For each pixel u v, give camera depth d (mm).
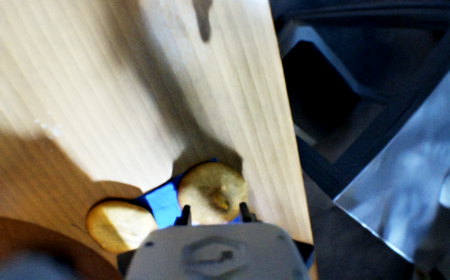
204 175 277
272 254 134
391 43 1138
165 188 289
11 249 283
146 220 287
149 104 247
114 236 287
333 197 345
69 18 202
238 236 154
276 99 272
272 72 259
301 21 820
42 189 261
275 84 265
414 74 342
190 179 278
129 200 288
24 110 224
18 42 199
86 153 255
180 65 238
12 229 272
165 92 245
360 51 1124
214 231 161
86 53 216
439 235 460
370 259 1872
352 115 1262
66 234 291
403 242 433
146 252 140
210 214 294
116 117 246
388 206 375
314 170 402
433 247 476
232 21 231
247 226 167
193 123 265
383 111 356
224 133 277
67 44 210
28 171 249
